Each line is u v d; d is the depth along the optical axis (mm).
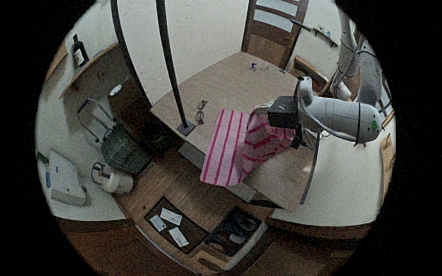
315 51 911
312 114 169
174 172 1145
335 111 129
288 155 452
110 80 534
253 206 1010
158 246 726
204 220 934
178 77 590
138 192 999
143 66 368
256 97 605
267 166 428
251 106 569
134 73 343
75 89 263
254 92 625
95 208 459
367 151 203
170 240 783
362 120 75
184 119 426
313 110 166
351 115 98
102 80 470
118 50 434
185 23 354
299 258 262
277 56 1382
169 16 268
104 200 668
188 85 627
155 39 318
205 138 474
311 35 754
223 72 708
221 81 655
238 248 774
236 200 1041
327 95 1136
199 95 588
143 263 353
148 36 282
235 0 375
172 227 864
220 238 790
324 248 170
